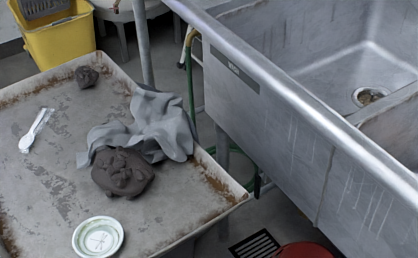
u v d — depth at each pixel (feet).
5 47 8.731
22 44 8.886
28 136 3.554
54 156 3.404
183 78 8.098
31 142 3.489
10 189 3.184
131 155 3.149
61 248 2.818
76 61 4.126
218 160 4.651
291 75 4.524
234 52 3.143
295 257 5.064
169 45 8.882
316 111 2.632
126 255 2.767
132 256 2.761
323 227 3.228
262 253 5.495
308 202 3.275
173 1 3.695
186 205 3.025
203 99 7.655
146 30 5.274
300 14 4.131
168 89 7.891
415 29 4.297
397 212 2.471
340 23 4.511
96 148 3.446
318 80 4.477
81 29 7.475
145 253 2.773
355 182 2.705
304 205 3.342
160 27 9.387
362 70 4.569
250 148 3.757
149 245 2.813
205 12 3.544
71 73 4.133
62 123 3.669
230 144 6.784
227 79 3.636
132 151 3.223
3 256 2.671
